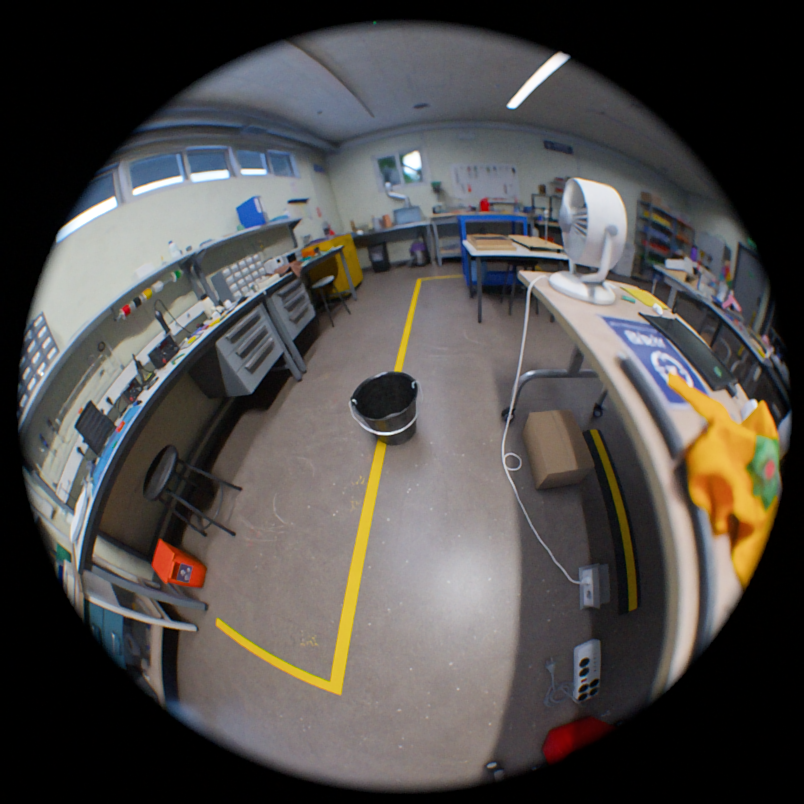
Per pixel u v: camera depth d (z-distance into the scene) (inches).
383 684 15.38
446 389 52.22
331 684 15.08
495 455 38.51
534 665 13.49
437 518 33.06
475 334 66.38
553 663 12.11
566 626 16.23
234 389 46.13
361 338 77.44
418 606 24.07
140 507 26.36
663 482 5.36
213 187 34.54
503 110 42.86
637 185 49.95
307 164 78.27
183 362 27.71
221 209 42.51
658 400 7.05
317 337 86.69
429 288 102.44
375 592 26.30
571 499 29.38
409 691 14.25
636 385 8.64
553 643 15.07
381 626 22.44
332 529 34.31
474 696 12.10
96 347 16.22
